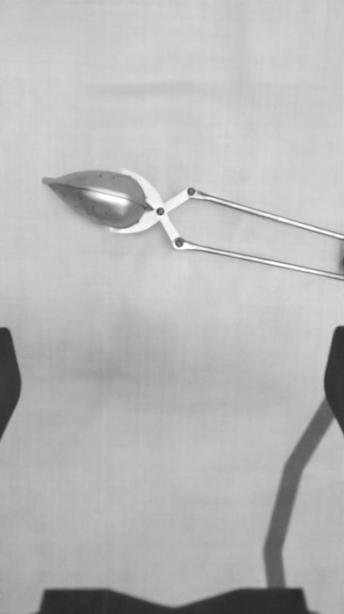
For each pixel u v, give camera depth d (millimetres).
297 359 236
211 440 243
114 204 199
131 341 236
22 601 258
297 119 219
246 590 51
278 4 212
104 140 221
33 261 230
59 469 247
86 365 238
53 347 237
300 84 217
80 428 243
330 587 255
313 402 240
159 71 217
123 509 250
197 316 234
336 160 222
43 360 238
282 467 245
